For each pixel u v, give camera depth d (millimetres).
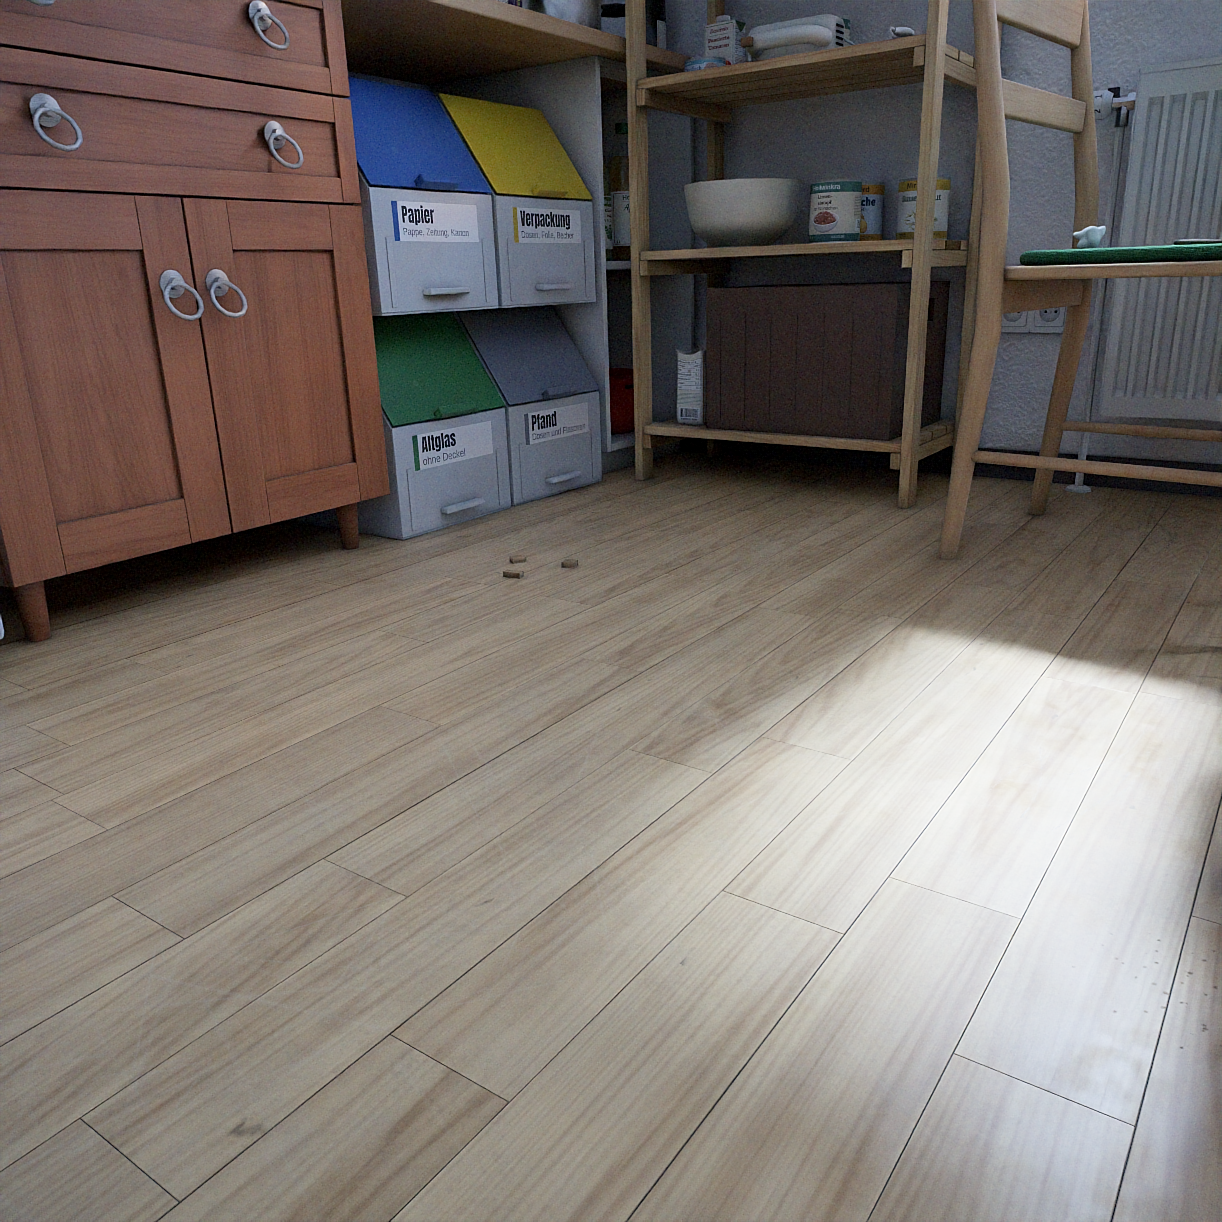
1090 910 707
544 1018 620
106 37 1217
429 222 1708
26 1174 521
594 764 940
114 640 1313
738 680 1123
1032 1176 503
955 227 2066
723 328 2046
